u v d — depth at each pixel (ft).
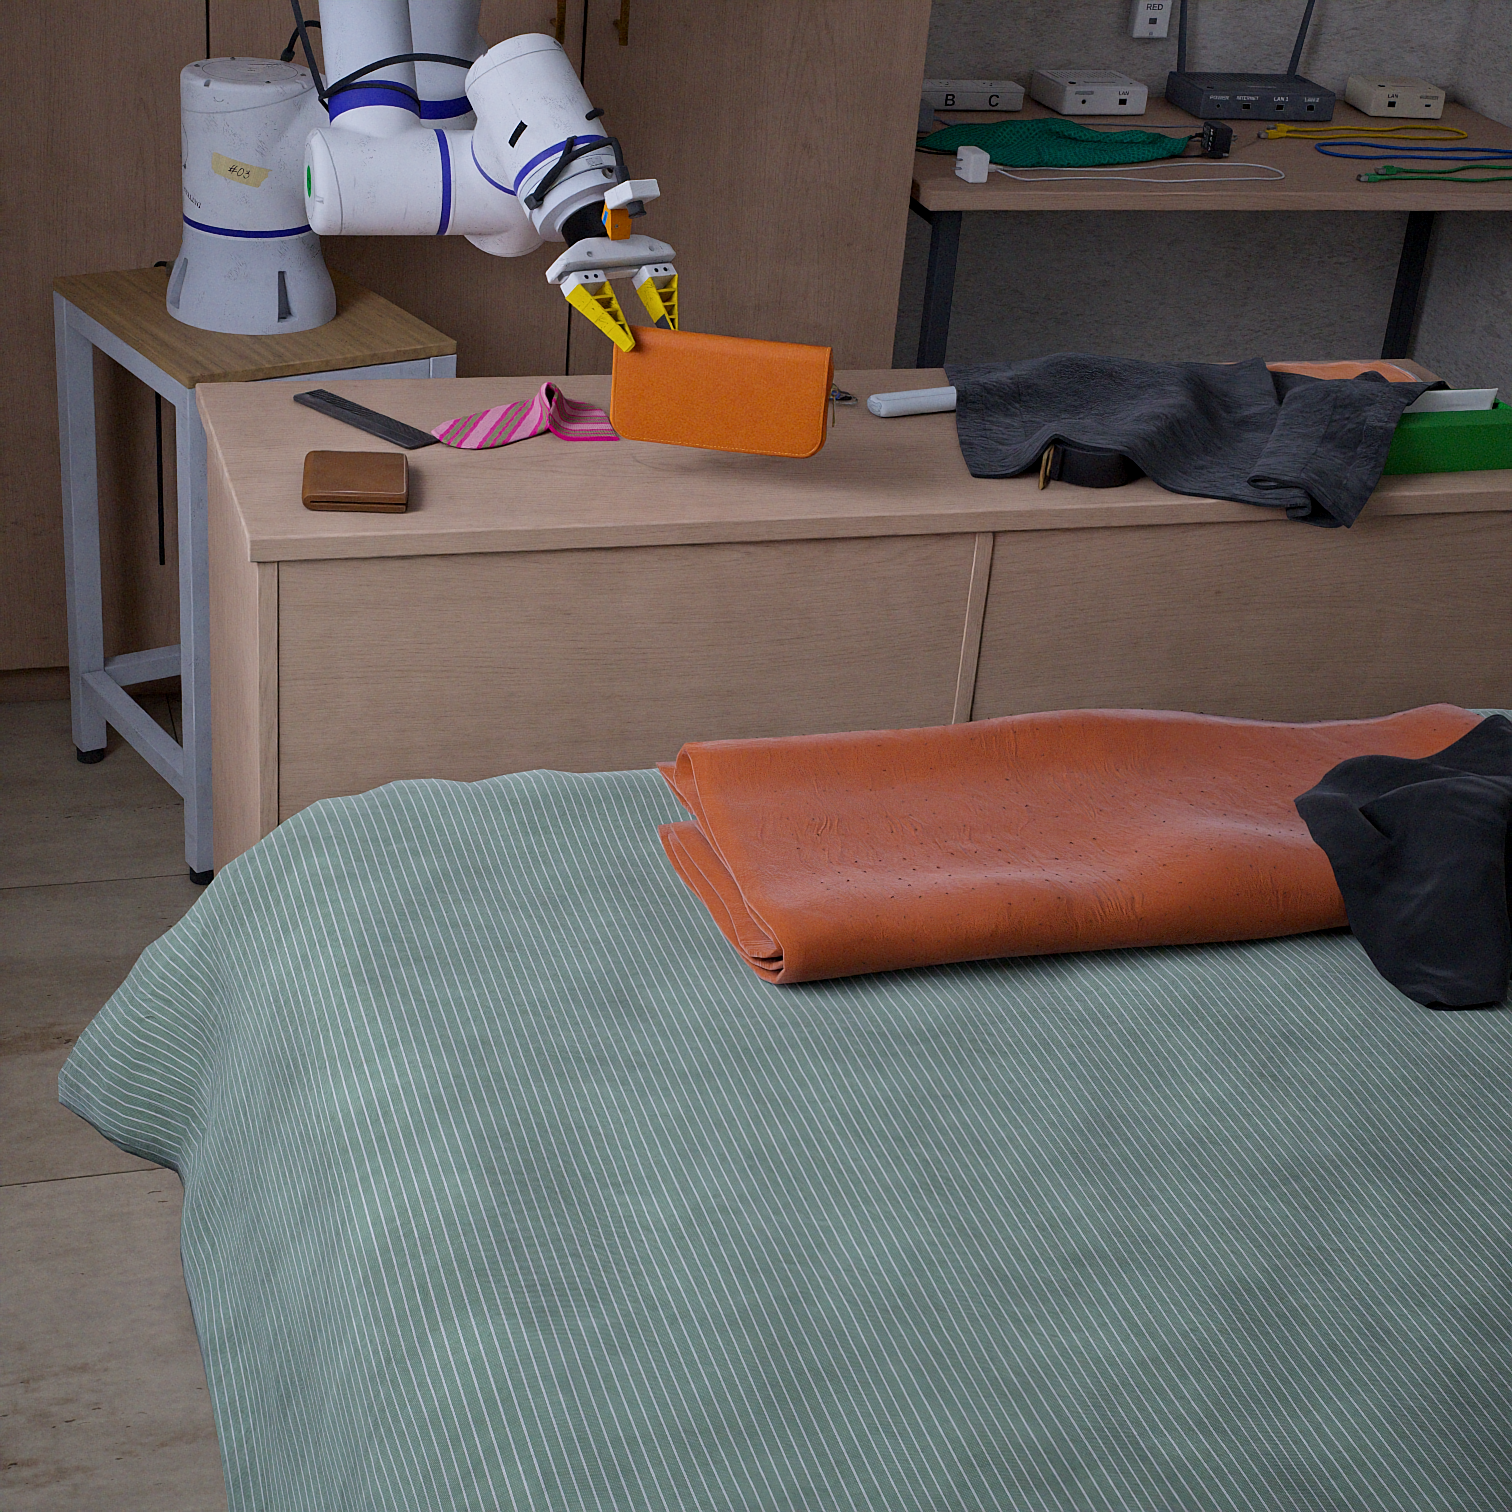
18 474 10.914
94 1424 7.453
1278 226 14.416
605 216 7.531
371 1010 6.061
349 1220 5.530
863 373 8.882
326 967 6.255
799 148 11.317
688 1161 5.677
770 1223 5.512
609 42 10.842
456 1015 6.081
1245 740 7.545
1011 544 7.900
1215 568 8.174
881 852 6.796
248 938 6.639
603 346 11.461
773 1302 5.264
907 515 7.717
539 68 7.588
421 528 7.275
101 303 9.925
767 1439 4.898
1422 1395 5.181
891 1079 6.043
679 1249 5.405
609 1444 4.838
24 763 11.044
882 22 11.169
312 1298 5.647
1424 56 14.207
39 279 10.567
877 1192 5.641
